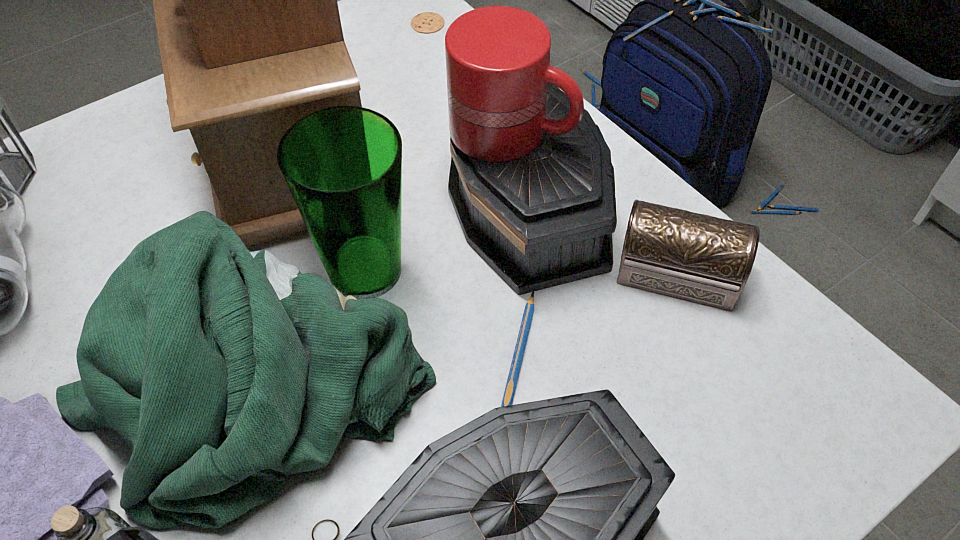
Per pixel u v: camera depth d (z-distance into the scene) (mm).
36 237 702
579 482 476
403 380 570
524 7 2232
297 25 586
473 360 621
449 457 487
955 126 1922
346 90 584
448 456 487
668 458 570
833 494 553
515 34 589
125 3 2265
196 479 499
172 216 715
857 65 1910
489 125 607
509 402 592
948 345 1549
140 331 537
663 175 740
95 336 524
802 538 535
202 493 507
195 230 546
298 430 533
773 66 2057
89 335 525
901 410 591
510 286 662
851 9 1942
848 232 1725
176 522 538
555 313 647
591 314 646
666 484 483
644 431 583
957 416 588
